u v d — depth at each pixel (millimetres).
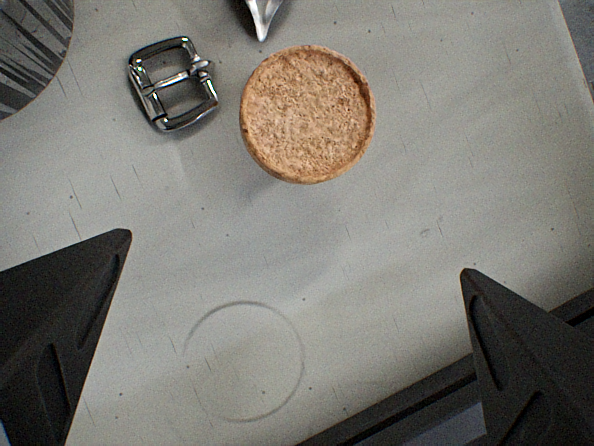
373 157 231
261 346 226
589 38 1191
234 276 223
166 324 220
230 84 221
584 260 248
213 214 222
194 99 219
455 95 236
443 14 234
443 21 234
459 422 197
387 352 234
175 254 220
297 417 229
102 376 216
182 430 222
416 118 234
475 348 111
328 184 228
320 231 228
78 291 90
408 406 219
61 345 83
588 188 247
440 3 234
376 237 232
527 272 243
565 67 244
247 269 224
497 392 98
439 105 235
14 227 210
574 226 246
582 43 1188
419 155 234
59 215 212
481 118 238
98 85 213
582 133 246
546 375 83
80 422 216
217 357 223
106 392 217
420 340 236
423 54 233
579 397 77
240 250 224
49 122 211
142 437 219
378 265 233
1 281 88
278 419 228
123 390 218
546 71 242
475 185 238
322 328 230
